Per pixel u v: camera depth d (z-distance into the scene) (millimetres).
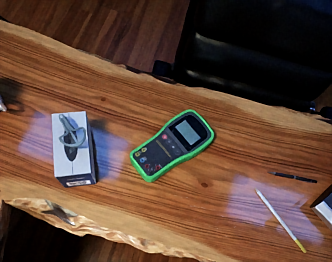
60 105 714
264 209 696
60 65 751
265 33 740
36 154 665
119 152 694
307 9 680
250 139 755
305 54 766
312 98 906
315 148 773
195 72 914
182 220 660
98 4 1810
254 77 878
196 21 770
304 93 889
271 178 726
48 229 1333
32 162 658
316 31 709
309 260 669
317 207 680
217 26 749
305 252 667
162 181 685
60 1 1778
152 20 1826
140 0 1868
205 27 760
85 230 648
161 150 667
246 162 731
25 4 1735
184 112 706
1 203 620
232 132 755
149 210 658
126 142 705
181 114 703
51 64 749
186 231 653
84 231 649
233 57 831
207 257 640
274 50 777
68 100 721
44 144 676
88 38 1715
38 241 1310
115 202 653
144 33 1783
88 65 763
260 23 721
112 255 1333
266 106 796
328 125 803
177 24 1843
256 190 703
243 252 655
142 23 1807
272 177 727
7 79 718
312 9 680
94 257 1320
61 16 1741
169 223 654
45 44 766
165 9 1871
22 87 716
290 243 677
